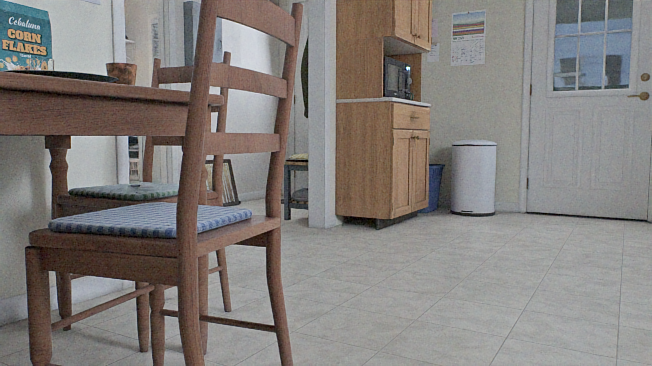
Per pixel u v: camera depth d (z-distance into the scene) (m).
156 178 5.781
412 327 1.724
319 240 3.181
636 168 3.937
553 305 1.956
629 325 1.748
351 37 3.544
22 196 1.784
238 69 0.946
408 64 3.818
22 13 1.611
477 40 4.460
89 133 1.143
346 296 2.059
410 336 1.646
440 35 4.624
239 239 1.037
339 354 1.508
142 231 0.954
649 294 2.097
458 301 2.000
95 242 0.950
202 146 0.880
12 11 1.582
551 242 3.140
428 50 3.982
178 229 0.889
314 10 3.493
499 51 4.379
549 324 1.756
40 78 0.993
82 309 1.895
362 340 1.612
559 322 1.775
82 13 1.948
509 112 4.373
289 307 1.924
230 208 1.211
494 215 4.232
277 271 1.219
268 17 0.999
